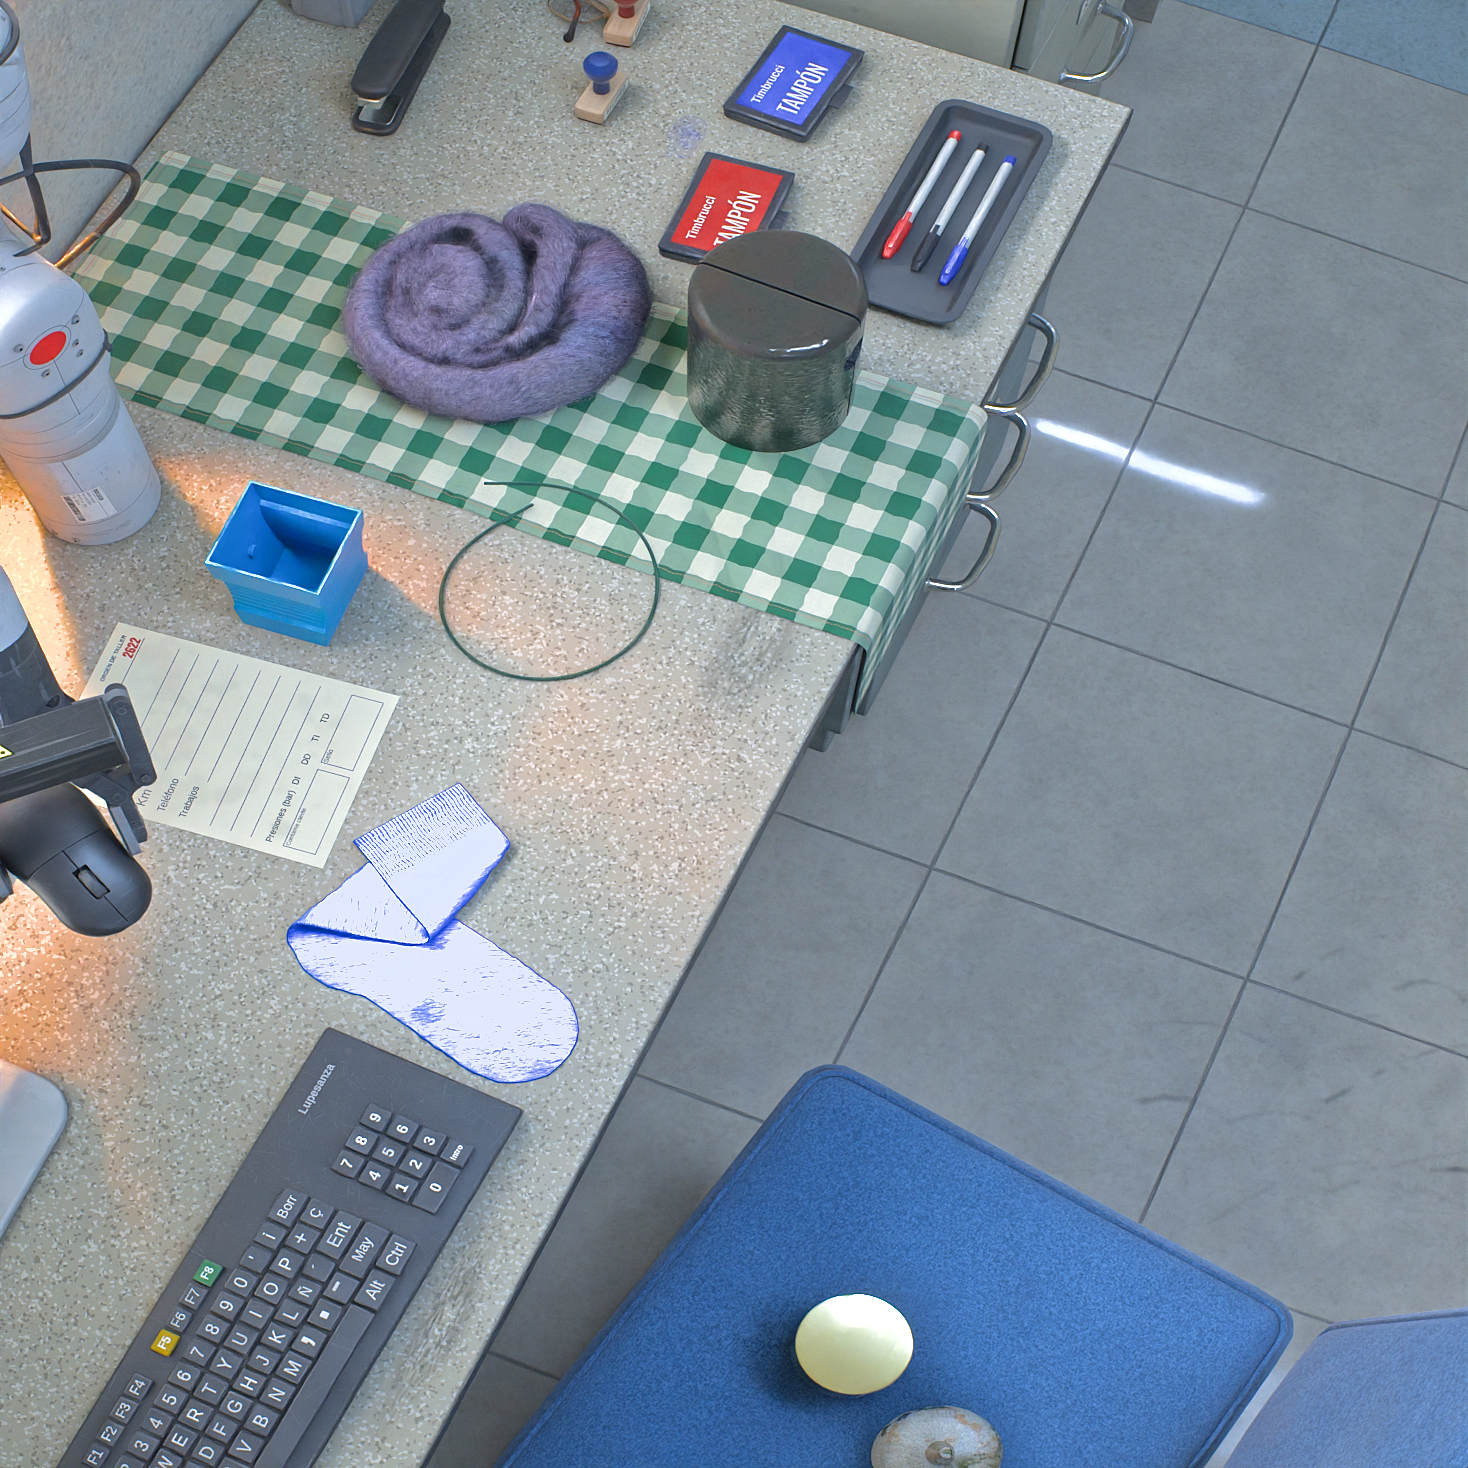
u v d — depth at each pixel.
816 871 2.321
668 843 1.557
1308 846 2.333
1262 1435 1.487
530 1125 1.476
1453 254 2.640
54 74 1.630
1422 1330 1.377
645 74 1.827
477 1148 1.455
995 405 1.848
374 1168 1.444
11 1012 1.503
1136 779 2.363
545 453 1.678
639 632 1.618
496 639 1.618
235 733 1.587
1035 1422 1.655
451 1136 1.458
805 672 1.609
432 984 1.512
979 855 2.328
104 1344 1.413
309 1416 1.377
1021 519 2.487
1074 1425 1.653
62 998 1.508
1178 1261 1.718
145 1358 1.395
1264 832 2.340
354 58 1.834
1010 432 2.531
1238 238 2.644
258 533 1.590
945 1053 2.243
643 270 1.688
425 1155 1.453
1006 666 2.415
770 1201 1.726
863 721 2.388
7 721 1.100
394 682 1.604
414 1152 1.448
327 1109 1.464
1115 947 2.289
